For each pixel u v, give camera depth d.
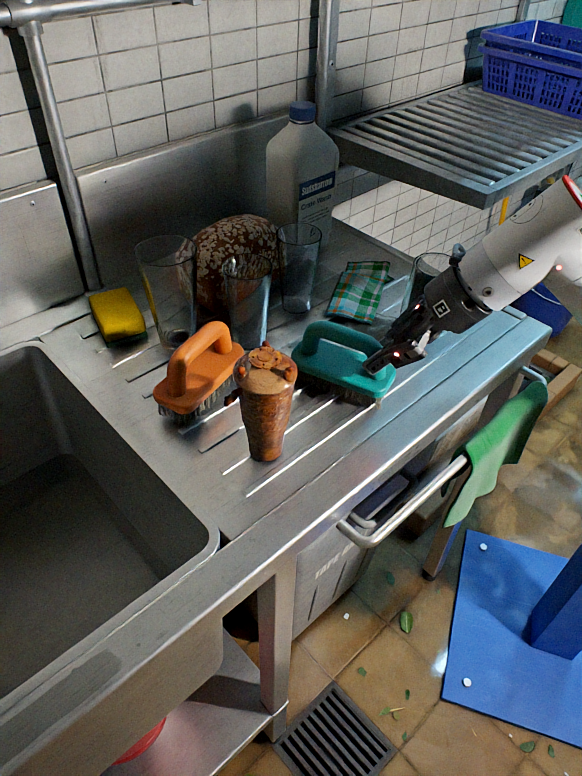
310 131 0.947
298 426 0.768
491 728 1.258
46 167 0.837
